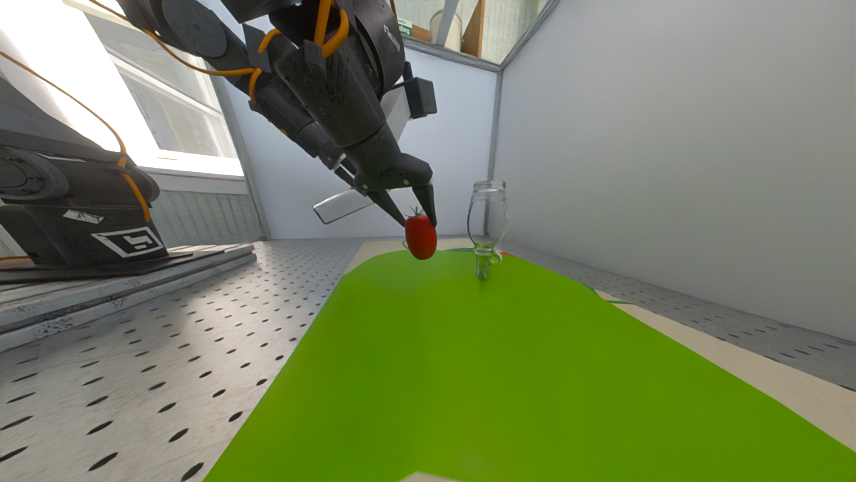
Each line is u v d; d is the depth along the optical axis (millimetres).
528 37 649
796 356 217
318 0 118
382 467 110
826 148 252
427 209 234
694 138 328
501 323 240
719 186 308
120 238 296
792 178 266
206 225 1069
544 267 468
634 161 396
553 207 583
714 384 173
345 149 164
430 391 152
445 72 747
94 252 287
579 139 499
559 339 214
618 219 424
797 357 216
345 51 126
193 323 237
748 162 289
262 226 695
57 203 268
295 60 116
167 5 241
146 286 293
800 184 262
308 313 255
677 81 346
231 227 1102
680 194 341
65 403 157
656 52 370
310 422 132
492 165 891
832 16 256
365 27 139
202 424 135
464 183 892
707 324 259
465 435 125
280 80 273
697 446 130
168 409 150
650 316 268
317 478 107
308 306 272
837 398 176
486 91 811
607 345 209
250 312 257
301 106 291
